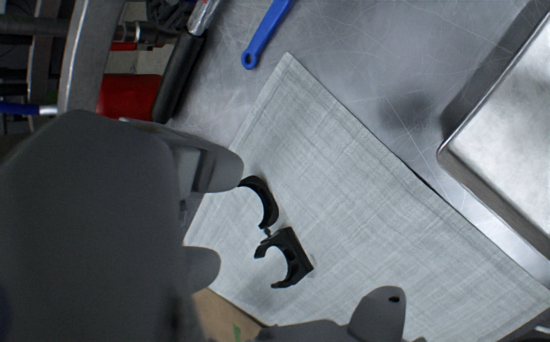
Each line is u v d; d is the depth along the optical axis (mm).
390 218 212
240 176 145
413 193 206
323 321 60
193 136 120
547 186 175
